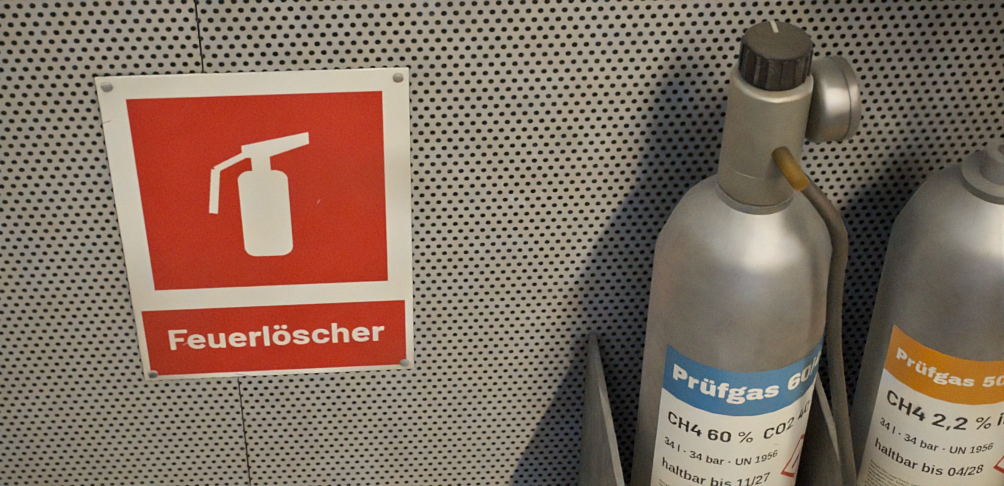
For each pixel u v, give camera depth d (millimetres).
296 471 859
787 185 663
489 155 737
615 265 786
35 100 700
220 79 699
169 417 827
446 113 721
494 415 844
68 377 804
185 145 719
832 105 644
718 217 674
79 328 784
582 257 781
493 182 747
